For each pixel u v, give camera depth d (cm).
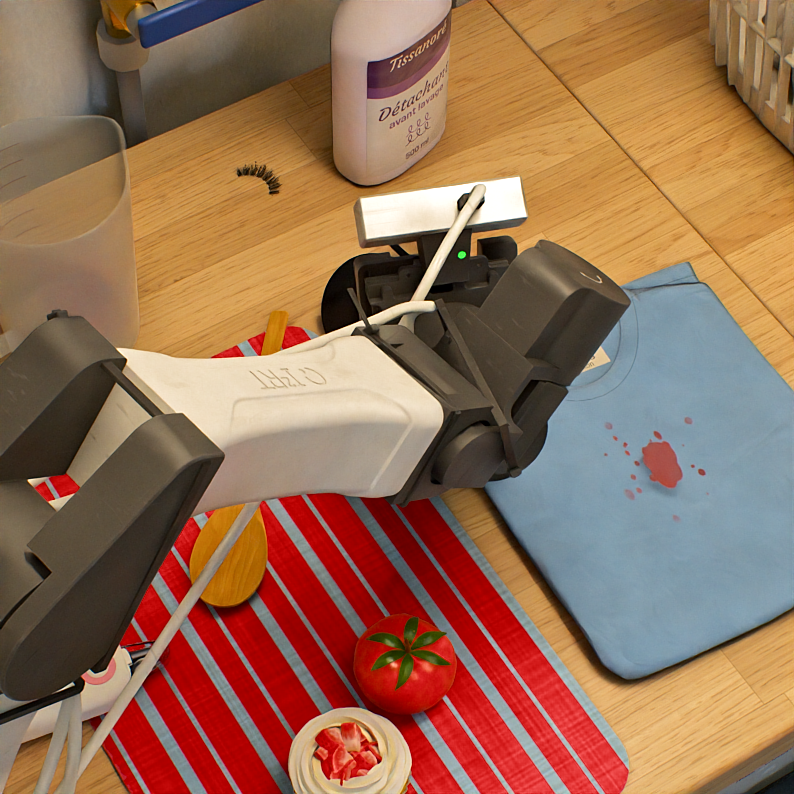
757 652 113.5
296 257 129.7
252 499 82.7
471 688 111.6
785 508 117.6
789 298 128.4
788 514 117.3
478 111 137.4
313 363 85.7
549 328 95.0
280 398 81.3
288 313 126.0
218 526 116.4
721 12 134.3
